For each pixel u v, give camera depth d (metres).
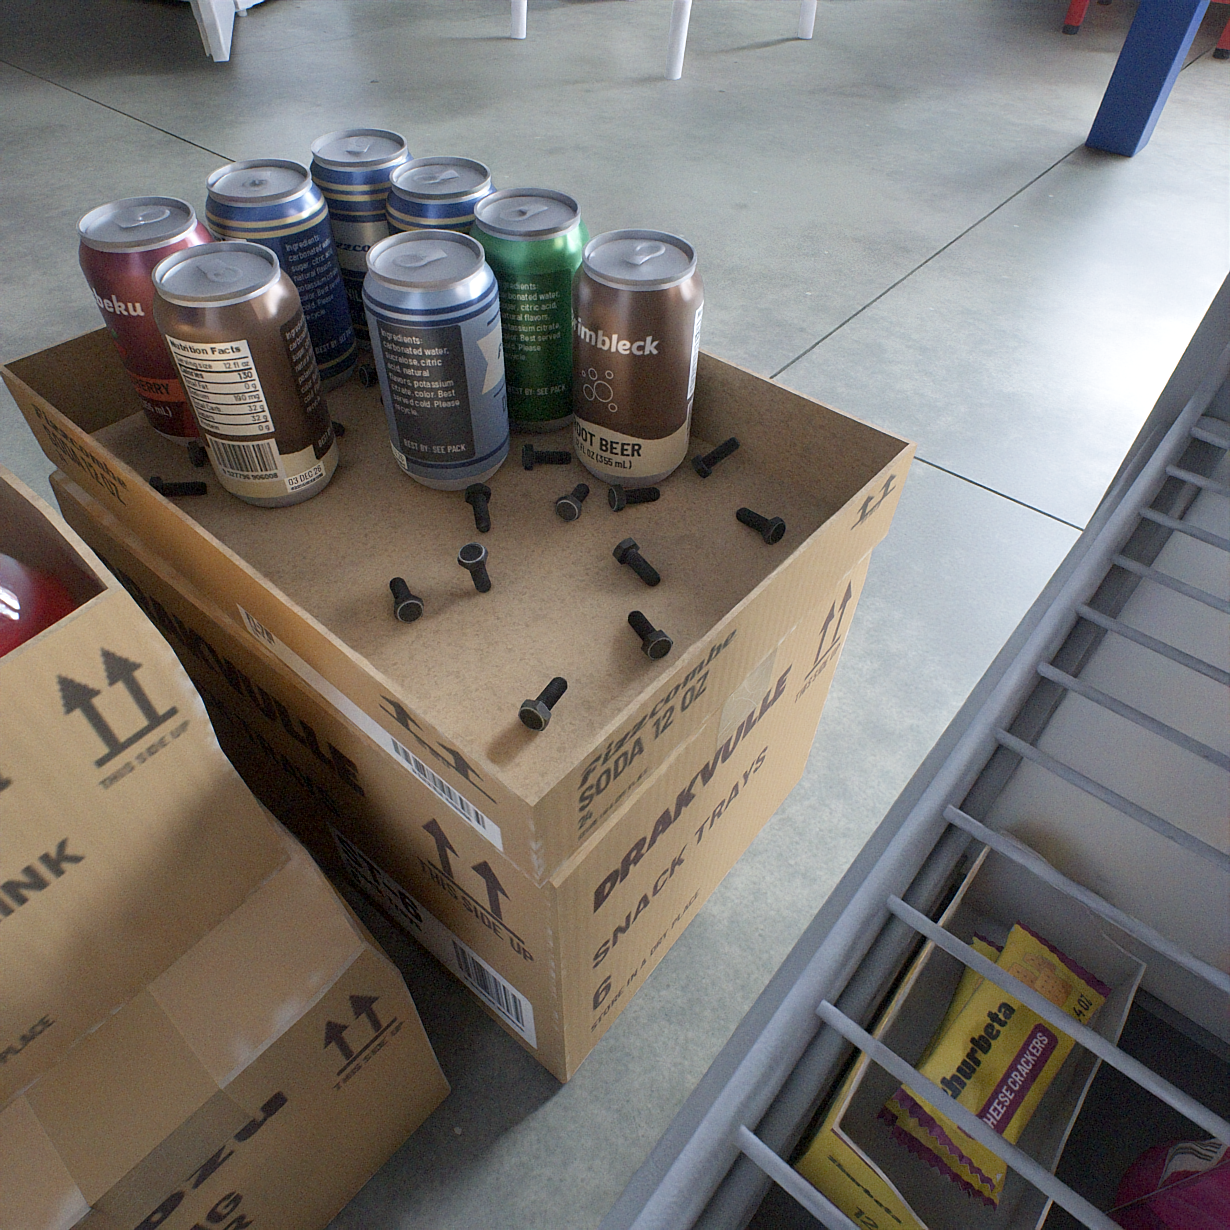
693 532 0.458
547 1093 0.511
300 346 0.417
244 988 0.332
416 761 0.340
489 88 1.808
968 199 1.440
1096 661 0.364
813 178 1.494
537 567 0.438
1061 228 1.366
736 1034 0.148
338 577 0.431
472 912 0.422
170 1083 0.309
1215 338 0.255
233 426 0.420
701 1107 0.139
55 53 1.934
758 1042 0.110
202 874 0.328
